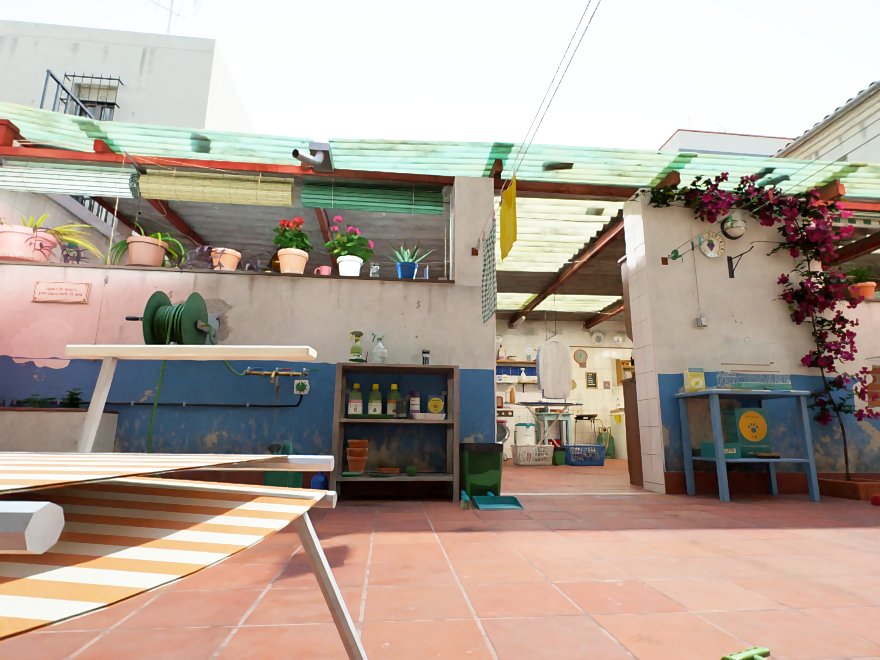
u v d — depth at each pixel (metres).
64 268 3.307
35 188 3.570
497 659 0.873
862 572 1.463
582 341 9.566
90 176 3.580
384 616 1.071
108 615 1.061
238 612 1.085
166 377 3.232
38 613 0.225
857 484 3.215
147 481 0.666
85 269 3.321
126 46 7.243
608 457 8.827
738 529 2.133
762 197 4.042
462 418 3.390
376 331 3.451
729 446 3.225
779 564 1.547
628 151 3.865
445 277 6.877
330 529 2.042
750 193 3.783
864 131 8.904
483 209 3.741
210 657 0.867
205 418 3.206
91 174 3.585
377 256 6.054
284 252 3.554
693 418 3.573
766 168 4.154
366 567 1.464
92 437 0.715
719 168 4.126
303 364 3.346
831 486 3.400
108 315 3.274
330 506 0.665
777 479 3.544
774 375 3.503
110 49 7.205
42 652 0.880
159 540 0.417
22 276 3.266
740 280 3.856
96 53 7.168
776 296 3.862
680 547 1.773
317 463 0.652
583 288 7.462
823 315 3.872
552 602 1.171
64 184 3.570
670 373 3.628
